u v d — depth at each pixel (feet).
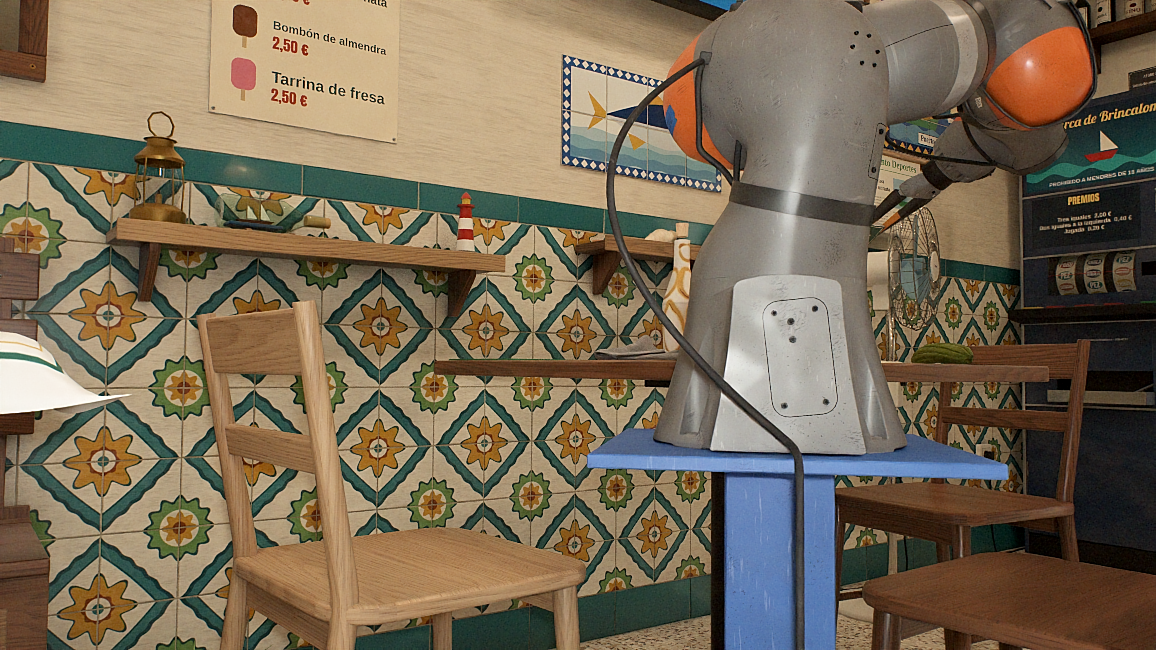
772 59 2.578
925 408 10.784
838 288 2.397
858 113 2.556
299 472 6.223
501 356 7.235
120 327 5.579
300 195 6.296
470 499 7.025
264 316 3.526
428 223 6.883
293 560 4.079
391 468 6.634
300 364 3.261
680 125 2.946
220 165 5.972
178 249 5.759
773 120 2.581
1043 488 11.504
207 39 5.949
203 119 5.918
